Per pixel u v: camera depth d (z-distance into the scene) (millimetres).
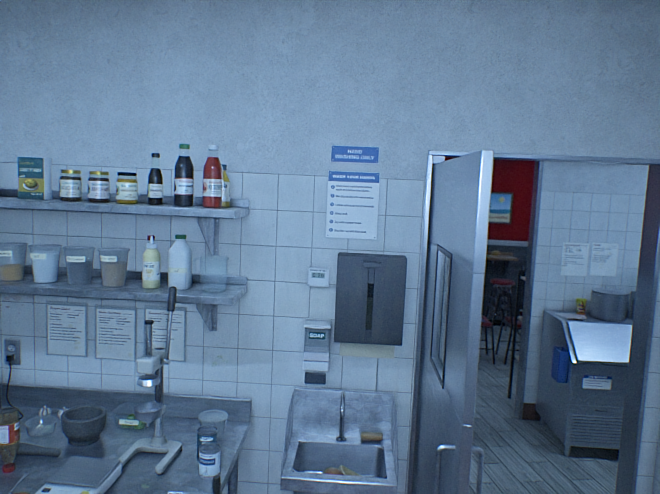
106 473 1790
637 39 2151
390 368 2340
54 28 2270
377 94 2226
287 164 2275
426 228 2265
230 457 2056
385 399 2331
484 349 6801
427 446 2072
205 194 2121
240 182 2293
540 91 2191
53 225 2356
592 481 3739
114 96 2285
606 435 4011
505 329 7795
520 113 2204
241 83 2251
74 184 2151
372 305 2219
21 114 2314
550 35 2167
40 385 2418
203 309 2211
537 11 2161
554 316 4362
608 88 2176
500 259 7666
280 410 2385
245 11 2221
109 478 1795
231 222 2313
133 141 2300
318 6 2204
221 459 2038
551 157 2209
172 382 2399
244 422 2362
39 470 1908
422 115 2225
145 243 2342
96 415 2196
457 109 2215
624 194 4481
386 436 2348
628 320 4330
